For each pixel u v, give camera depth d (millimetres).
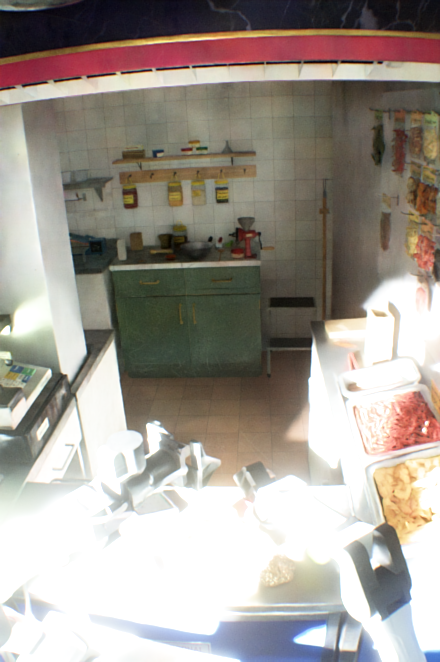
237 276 3523
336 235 3655
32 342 1907
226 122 3600
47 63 1085
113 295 3791
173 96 3556
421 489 1185
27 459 1537
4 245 1769
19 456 1535
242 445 3092
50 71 1092
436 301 1528
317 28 1017
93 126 3677
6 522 1308
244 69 1211
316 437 2362
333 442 1801
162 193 3834
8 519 1319
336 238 3661
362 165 2630
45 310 1852
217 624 1126
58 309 1929
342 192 3310
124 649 956
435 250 1386
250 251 3517
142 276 3576
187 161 3729
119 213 3916
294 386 3700
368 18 997
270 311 4058
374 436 1461
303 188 3737
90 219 3951
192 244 3689
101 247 3778
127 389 3798
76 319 2126
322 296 3958
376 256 2423
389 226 1915
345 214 3240
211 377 3898
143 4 1023
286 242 3902
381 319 1946
